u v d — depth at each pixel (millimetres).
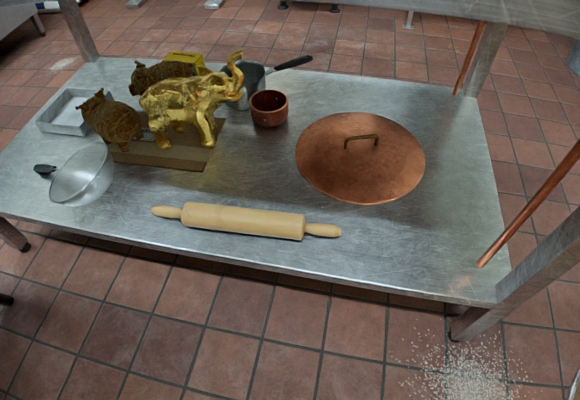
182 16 2028
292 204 786
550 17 219
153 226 759
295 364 837
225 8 2072
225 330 893
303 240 728
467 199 783
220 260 726
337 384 806
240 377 821
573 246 444
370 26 1879
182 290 962
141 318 914
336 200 790
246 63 1017
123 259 1026
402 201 784
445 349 846
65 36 1969
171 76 948
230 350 860
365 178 805
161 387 807
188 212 714
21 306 932
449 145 892
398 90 1041
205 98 787
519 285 563
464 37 1808
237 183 829
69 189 811
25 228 1101
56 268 1008
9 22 1698
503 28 832
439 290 652
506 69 1614
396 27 1871
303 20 1935
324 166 833
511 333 859
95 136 950
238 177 841
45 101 1548
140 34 1908
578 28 218
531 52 1726
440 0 231
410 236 727
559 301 903
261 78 948
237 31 1876
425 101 1007
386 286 663
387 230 738
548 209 1097
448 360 829
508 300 607
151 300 945
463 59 1664
